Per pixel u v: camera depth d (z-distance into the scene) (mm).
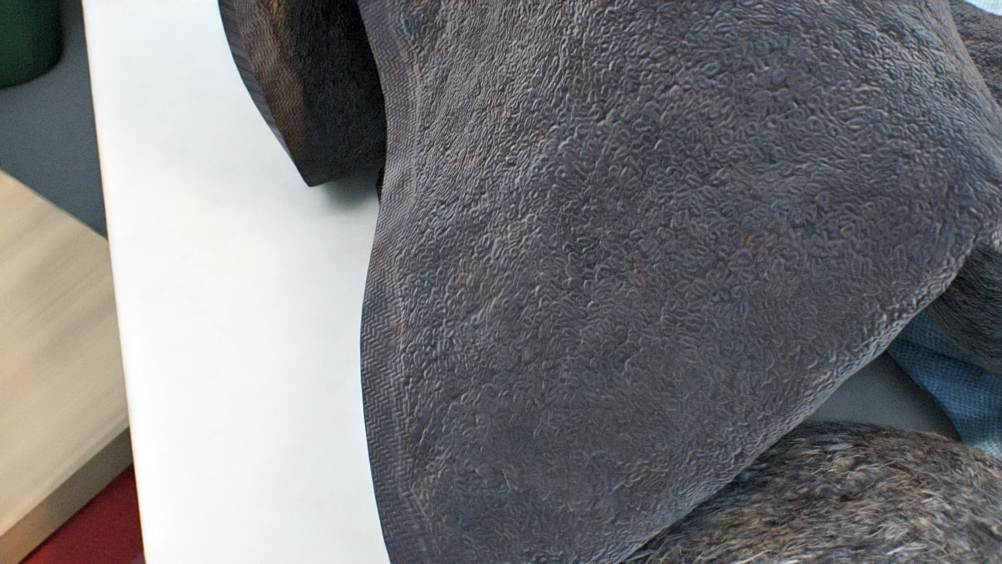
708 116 328
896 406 435
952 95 332
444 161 365
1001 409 422
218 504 432
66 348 630
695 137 328
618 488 336
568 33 344
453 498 344
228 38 425
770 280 323
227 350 456
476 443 343
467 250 350
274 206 481
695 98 329
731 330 326
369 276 367
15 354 630
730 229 325
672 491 337
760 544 376
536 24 352
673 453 333
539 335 339
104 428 611
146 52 515
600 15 339
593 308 334
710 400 329
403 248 363
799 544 375
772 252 323
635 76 333
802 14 332
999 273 331
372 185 483
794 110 325
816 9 332
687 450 332
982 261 330
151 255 475
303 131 449
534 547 342
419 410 349
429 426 348
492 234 346
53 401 619
